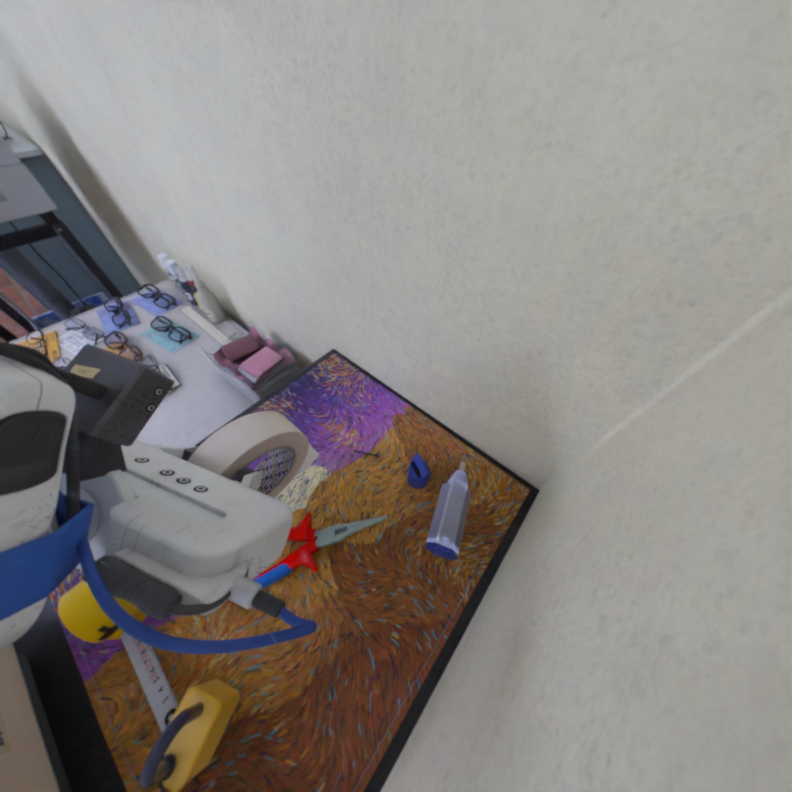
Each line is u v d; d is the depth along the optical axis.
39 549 0.111
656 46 0.138
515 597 0.240
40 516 0.113
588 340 0.239
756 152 0.137
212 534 0.153
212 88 0.350
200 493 0.186
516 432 0.363
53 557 0.116
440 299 0.315
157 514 0.155
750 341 0.164
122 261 1.638
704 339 0.191
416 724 0.263
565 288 0.227
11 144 1.257
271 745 0.252
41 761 0.222
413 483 0.384
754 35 0.121
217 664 0.282
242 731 0.257
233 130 0.371
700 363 0.199
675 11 0.130
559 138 0.179
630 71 0.147
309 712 0.265
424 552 0.348
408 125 0.231
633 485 0.181
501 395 0.342
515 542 0.345
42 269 1.426
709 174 0.150
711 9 0.124
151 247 1.027
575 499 0.256
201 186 0.516
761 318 0.167
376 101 0.236
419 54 0.199
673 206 0.165
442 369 0.384
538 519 0.319
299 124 0.299
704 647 0.086
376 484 0.396
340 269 0.398
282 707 0.266
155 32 0.356
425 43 0.193
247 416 0.274
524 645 0.179
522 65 0.170
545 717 0.126
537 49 0.163
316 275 0.446
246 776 0.242
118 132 0.612
